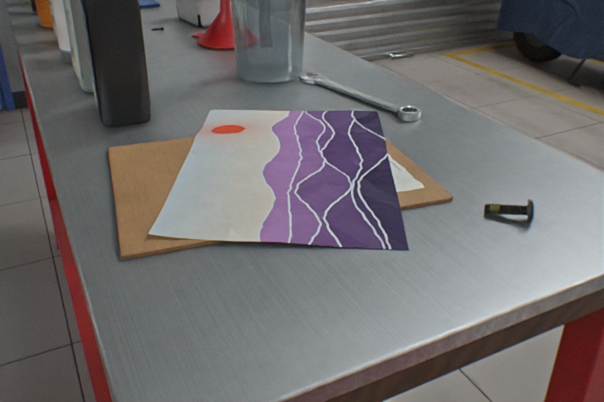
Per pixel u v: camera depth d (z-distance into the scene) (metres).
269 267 0.447
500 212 0.507
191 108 0.750
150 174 0.577
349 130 0.673
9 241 2.072
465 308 0.404
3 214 2.236
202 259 0.456
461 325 0.389
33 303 1.772
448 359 0.396
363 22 3.920
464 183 0.567
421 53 4.214
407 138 0.663
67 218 0.511
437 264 0.449
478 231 0.491
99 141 0.658
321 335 0.381
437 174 0.584
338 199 0.528
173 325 0.390
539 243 0.474
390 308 0.404
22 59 0.951
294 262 0.452
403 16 4.044
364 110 0.742
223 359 0.362
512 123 3.031
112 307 0.406
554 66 3.920
